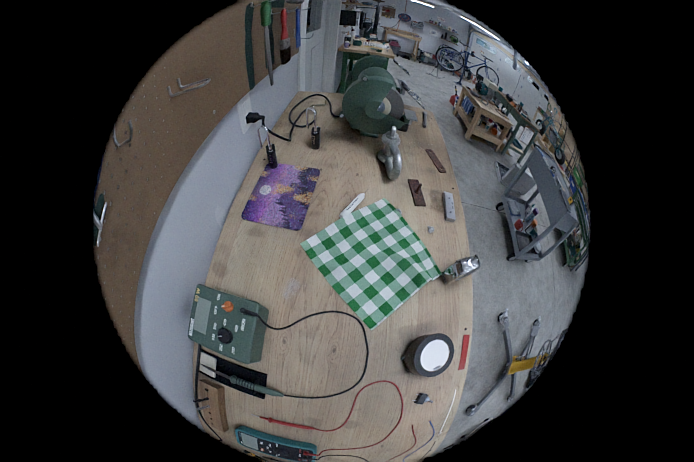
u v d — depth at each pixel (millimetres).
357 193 566
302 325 398
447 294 445
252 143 611
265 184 558
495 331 1182
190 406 224
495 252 1531
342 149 648
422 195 573
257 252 467
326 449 234
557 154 1886
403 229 520
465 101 2087
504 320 1126
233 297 338
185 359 305
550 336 1017
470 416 715
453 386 326
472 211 1725
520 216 1571
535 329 896
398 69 3538
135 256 187
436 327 406
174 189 303
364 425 283
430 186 601
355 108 528
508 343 1028
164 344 243
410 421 283
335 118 737
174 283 320
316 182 570
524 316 1219
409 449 219
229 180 522
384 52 1605
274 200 534
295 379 337
